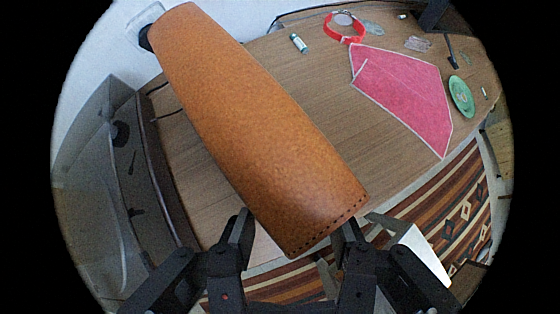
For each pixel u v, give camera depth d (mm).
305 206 95
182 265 70
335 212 94
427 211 791
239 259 90
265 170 99
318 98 305
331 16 301
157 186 237
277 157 99
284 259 805
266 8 306
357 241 84
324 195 96
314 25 326
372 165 288
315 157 100
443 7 162
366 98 302
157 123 314
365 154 290
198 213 290
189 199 294
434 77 301
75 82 165
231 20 303
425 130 288
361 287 54
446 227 769
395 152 288
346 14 284
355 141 294
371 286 53
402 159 286
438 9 181
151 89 326
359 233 97
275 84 111
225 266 72
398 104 293
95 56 169
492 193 759
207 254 85
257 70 111
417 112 290
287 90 309
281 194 97
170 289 58
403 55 309
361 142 293
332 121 299
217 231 286
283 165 98
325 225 93
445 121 274
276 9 319
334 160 102
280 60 317
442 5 159
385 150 290
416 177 281
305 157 99
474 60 308
